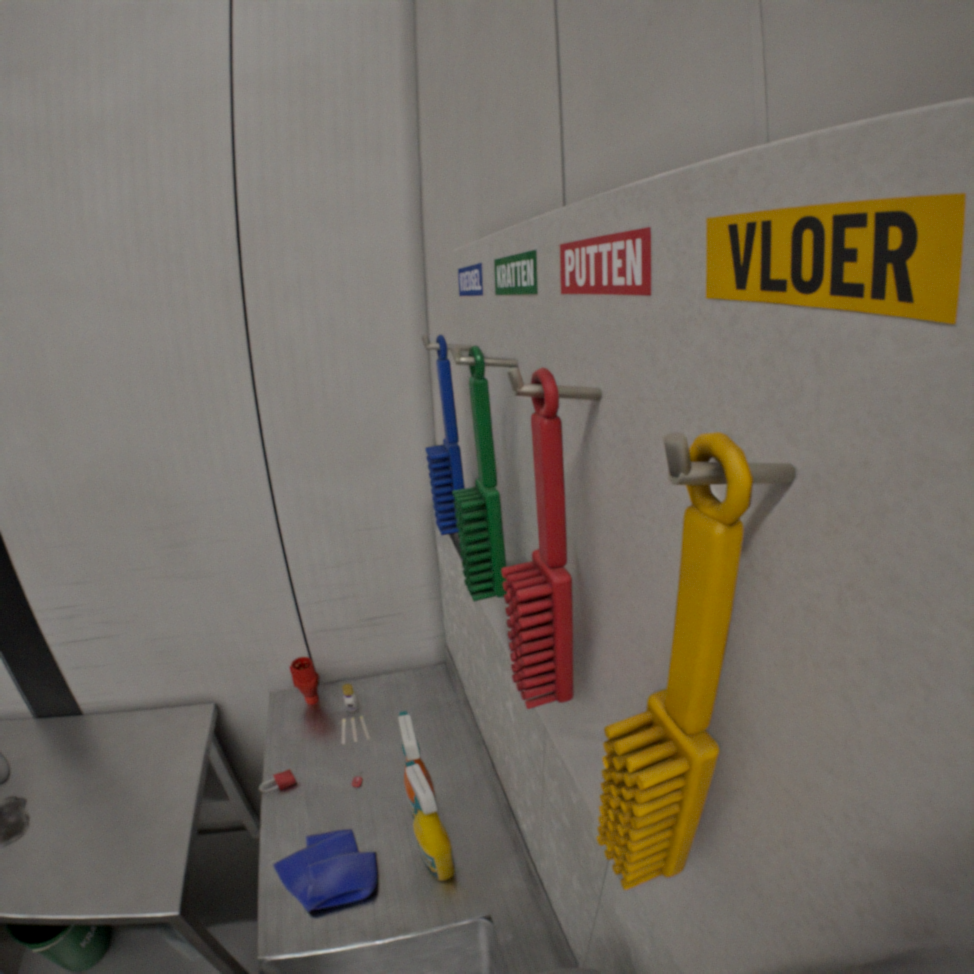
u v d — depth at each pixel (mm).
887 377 149
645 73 280
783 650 215
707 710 222
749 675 240
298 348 1131
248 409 1141
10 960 1009
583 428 398
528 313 473
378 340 1180
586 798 490
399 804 1026
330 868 851
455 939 774
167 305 1004
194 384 1082
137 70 796
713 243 222
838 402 172
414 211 1100
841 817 176
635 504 338
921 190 119
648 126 294
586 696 461
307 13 860
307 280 1085
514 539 622
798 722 205
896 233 132
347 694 1284
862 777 167
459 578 1110
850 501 172
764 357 207
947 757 130
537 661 404
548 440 351
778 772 218
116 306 965
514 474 587
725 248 215
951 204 111
